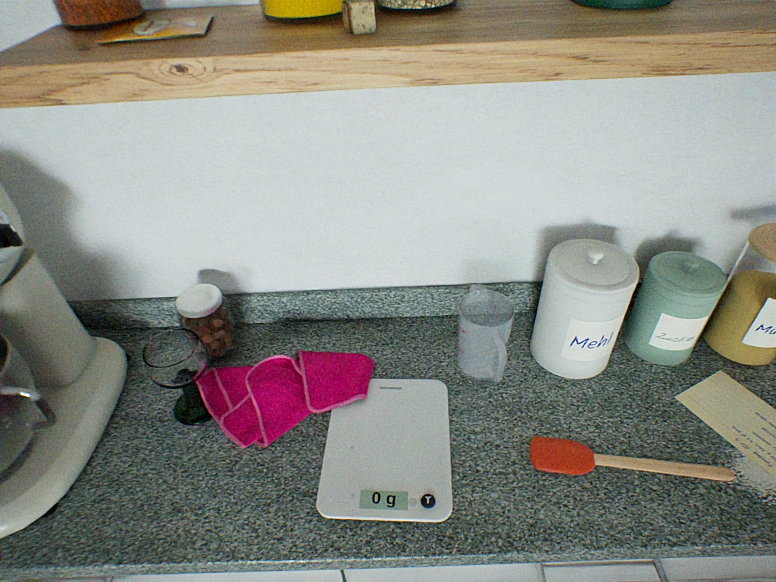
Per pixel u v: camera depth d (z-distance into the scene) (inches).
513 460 26.52
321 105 26.02
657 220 30.93
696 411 28.26
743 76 25.27
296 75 16.72
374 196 29.62
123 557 23.53
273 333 34.58
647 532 23.36
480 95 25.78
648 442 26.94
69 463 26.10
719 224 31.17
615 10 18.82
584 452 26.36
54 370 29.30
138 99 17.15
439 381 29.88
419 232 31.33
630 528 23.54
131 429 29.03
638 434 27.34
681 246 32.26
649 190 29.54
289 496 25.53
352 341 33.68
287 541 23.80
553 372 30.75
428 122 26.70
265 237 31.41
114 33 18.74
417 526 24.09
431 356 32.36
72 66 16.41
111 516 25.08
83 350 31.11
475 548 23.19
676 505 24.27
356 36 17.36
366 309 34.69
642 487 25.04
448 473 25.35
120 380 30.68
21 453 26.26
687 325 28.63
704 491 24.74
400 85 16.99
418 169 28.51
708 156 28.14
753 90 25.74
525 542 23.28
